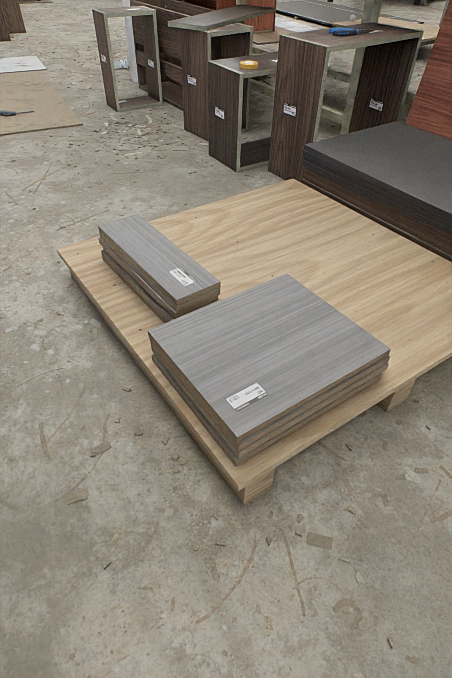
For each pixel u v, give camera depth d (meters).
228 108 1.869
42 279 1.385
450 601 0.741
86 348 1.164
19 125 2.368
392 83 1.880
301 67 1.634
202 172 1.987
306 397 0.802
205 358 0.870
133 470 0.907
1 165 2.010
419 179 1.393
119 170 1.991
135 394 1.052
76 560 0.780
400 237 1.389
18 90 2.830
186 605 0.731
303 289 1.038
